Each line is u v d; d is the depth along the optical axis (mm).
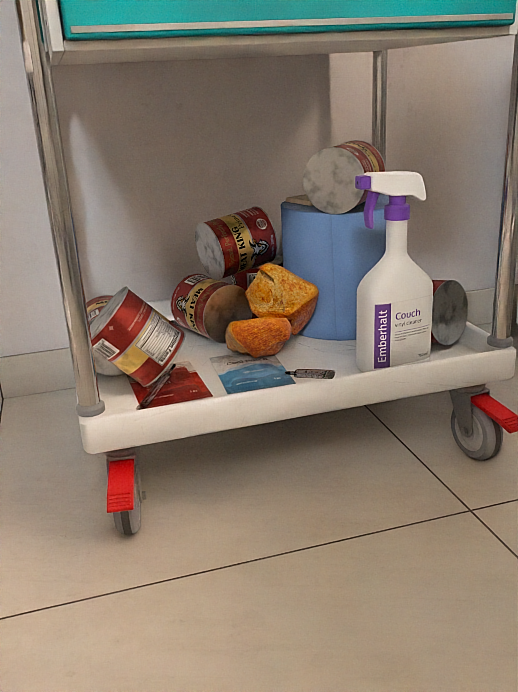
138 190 1206
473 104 1329
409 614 710
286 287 1014
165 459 1027
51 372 1263
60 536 862
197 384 934
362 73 1247
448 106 1316
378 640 680
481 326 1491
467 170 1374
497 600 723
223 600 743
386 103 1174
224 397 823
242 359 997
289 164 1267
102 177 1182
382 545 816
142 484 966
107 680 650
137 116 1164
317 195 997
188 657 671
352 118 1271
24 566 811
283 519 874
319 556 803
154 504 918
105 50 683
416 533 834
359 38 740
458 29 767
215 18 678
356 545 818
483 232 1433
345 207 985
